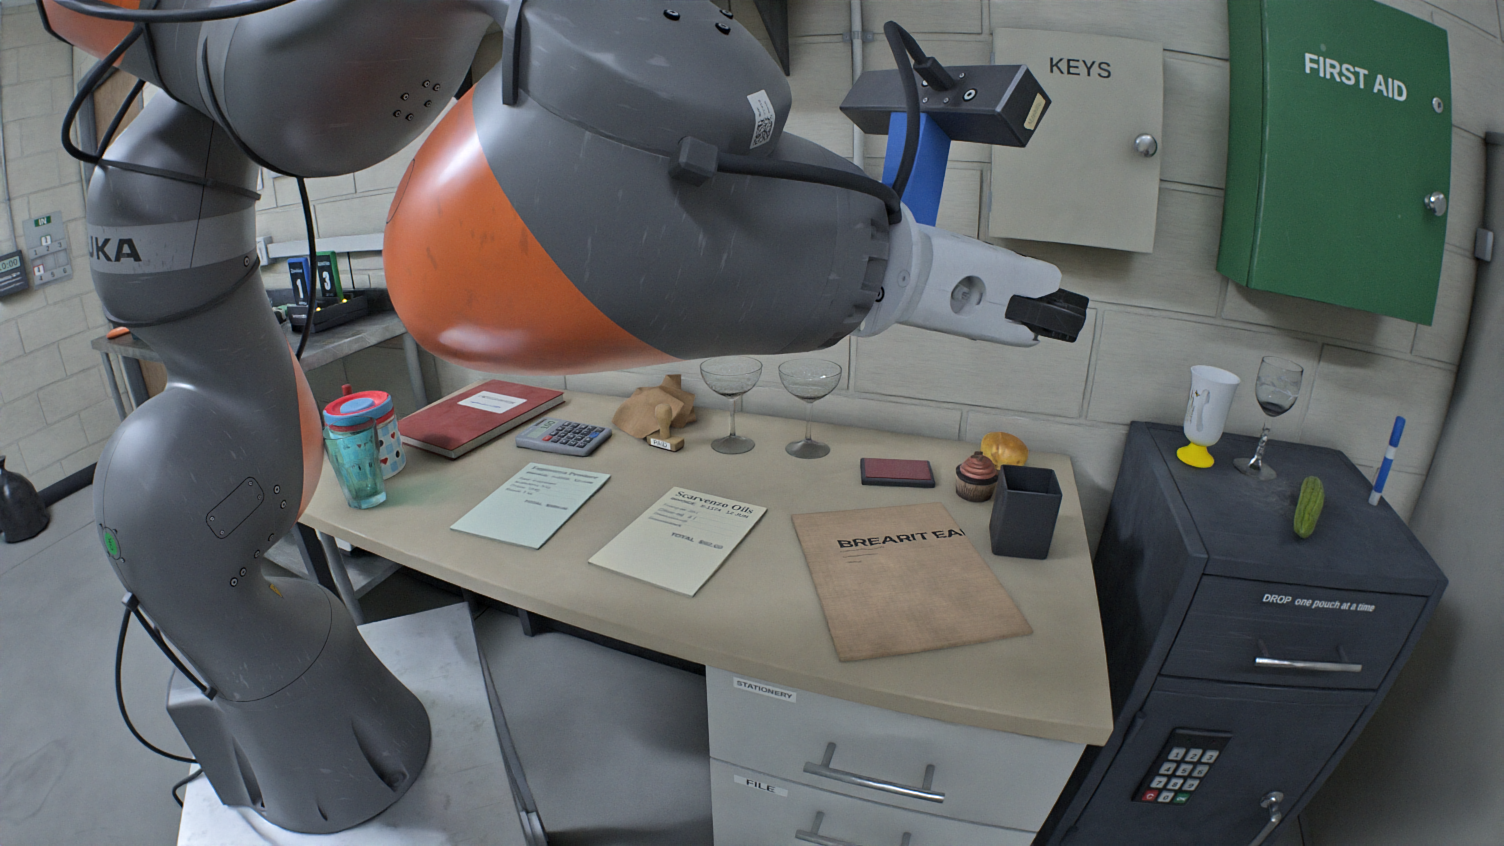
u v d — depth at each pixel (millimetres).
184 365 420
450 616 838
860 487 918
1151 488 749
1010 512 710
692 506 884
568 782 1233
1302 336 731
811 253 239
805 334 267
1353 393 707
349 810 513
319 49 209
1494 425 473
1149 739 668
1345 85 475
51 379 2288
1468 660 444
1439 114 402
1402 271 514
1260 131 576
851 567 735
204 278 361
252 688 458
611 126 175
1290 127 539
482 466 1031
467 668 744
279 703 475
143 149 306
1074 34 676
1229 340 791
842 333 284
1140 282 829
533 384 1395
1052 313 300
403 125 279
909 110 255
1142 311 845
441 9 199
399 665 743
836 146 950
